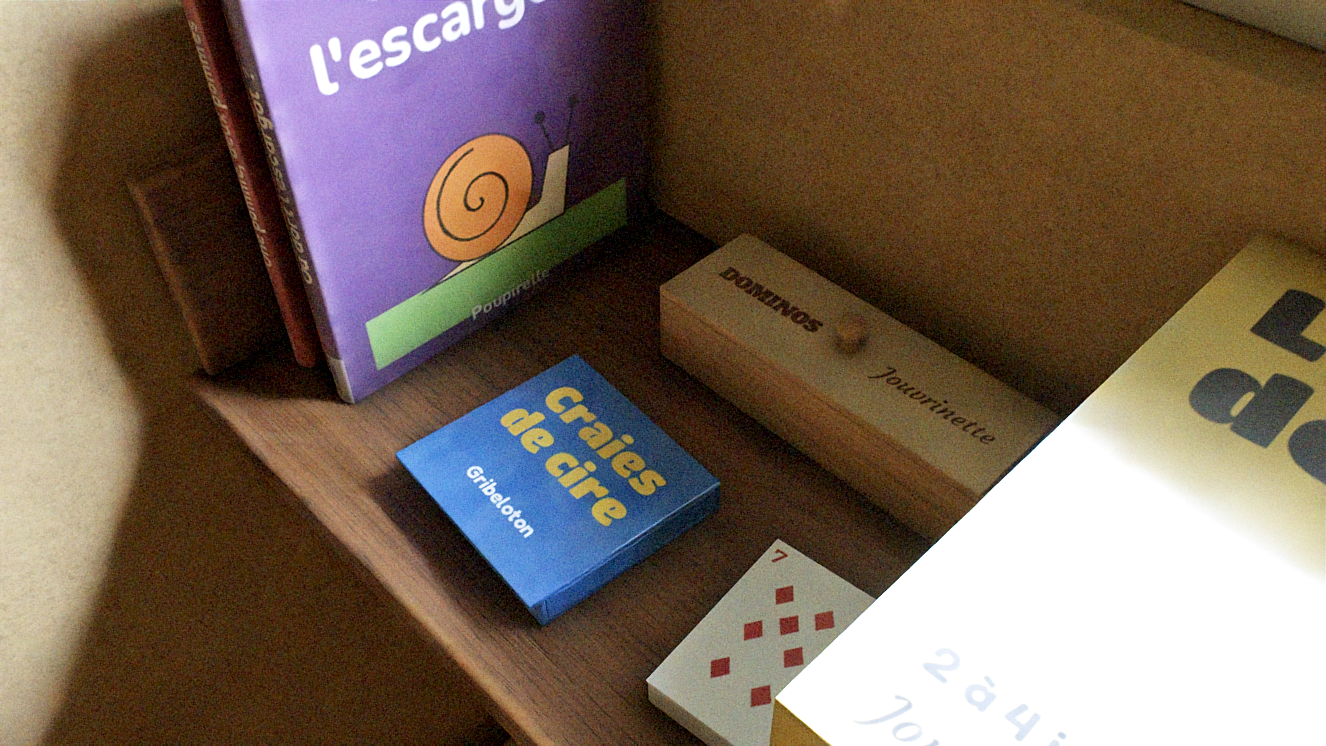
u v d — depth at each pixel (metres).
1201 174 0.431
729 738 0.431
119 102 0.521
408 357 0.591
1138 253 0.469
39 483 0.592
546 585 0.477
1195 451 0.343
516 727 0.460
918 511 0.510
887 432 0.500
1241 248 0.434
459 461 0.526
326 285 0.528
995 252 0.524
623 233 0.669
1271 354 0.372
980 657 0.293
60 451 0.591
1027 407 0.510
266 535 0.732
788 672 0.451
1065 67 0.450
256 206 0.527
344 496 0.538
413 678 0.940
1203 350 0.374
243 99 0.494
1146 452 0.343
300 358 0.596
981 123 0.493
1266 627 0.299
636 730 0.452
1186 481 0.334
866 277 0.596
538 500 0.510
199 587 0.713
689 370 0.592
